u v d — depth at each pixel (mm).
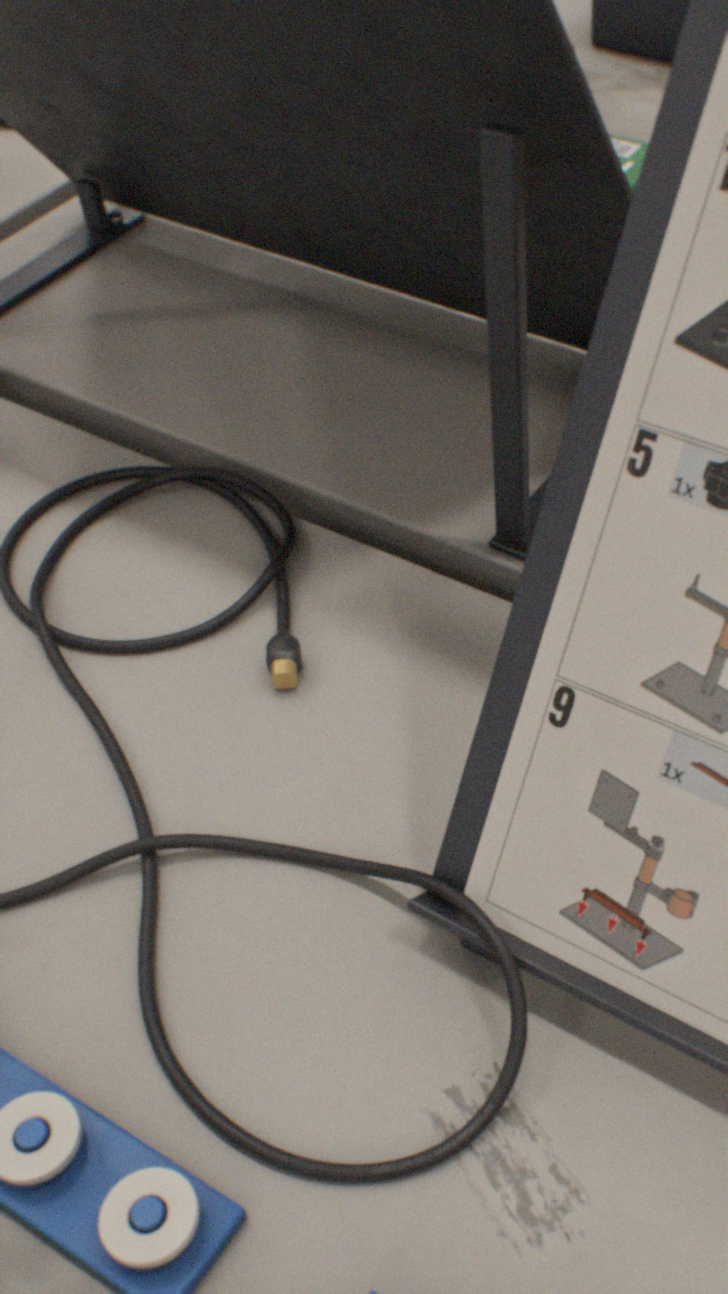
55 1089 444
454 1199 422
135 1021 468
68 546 640
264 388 722
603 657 435
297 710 564
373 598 609
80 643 589
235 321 767
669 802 433
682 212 398
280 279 797
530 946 463
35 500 664
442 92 501
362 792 533
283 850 509
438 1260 410
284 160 640
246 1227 419
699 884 433
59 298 791
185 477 660
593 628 434
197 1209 404
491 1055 455
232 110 608
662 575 420
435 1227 417
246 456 682
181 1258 405
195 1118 444
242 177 690
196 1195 418
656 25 964
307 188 663
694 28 388
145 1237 398
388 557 627
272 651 568
